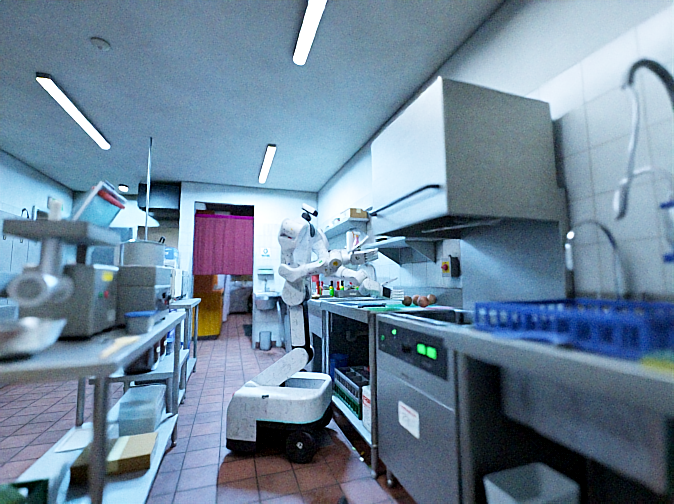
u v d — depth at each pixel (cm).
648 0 112.5
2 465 179.8
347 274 210.0
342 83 247.7
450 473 111.8
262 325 503.3
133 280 142.3
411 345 137.8
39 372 79.0
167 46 206.2
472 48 198.2
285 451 195.7
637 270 114.4
